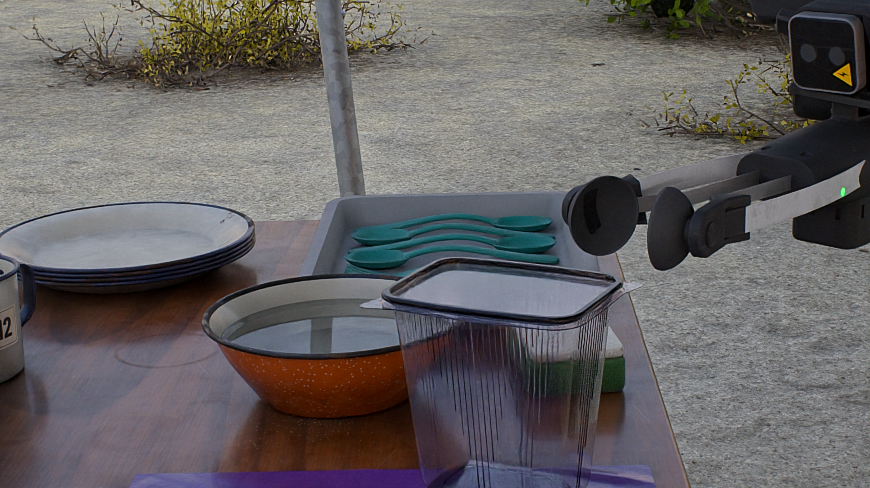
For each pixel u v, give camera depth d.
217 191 4.804
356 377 0.993
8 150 5.523
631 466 0.937
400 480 0.927
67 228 1.448
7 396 1.086
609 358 1.052
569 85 6.485
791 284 3.690
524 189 4.708
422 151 5.289
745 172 0.829
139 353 1.167
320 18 2.452
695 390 3.036
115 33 8.583
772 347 3.263
